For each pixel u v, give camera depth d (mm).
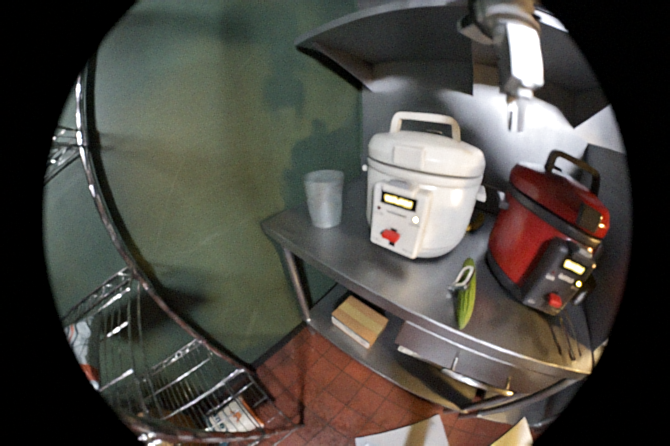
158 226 319
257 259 623
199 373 463
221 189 448
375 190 335
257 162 513
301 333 1008
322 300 1001
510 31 54
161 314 341
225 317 556
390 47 431
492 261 313
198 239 426
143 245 288
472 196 303
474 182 282
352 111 772
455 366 266
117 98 127
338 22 295
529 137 369
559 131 258
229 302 560
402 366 628
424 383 532
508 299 253
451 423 398
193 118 315
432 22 224
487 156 525
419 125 660
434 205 306
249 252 587
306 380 738
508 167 478
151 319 309
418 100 609
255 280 640
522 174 221
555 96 209
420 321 280
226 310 555
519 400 173
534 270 192
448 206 301
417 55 465
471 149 272
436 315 269
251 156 490
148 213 290
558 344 110
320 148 702
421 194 282
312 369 799
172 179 325
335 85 635
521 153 418
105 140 142
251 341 695
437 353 289
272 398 622
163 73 197
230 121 399
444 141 285
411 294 317
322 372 784
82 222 122
